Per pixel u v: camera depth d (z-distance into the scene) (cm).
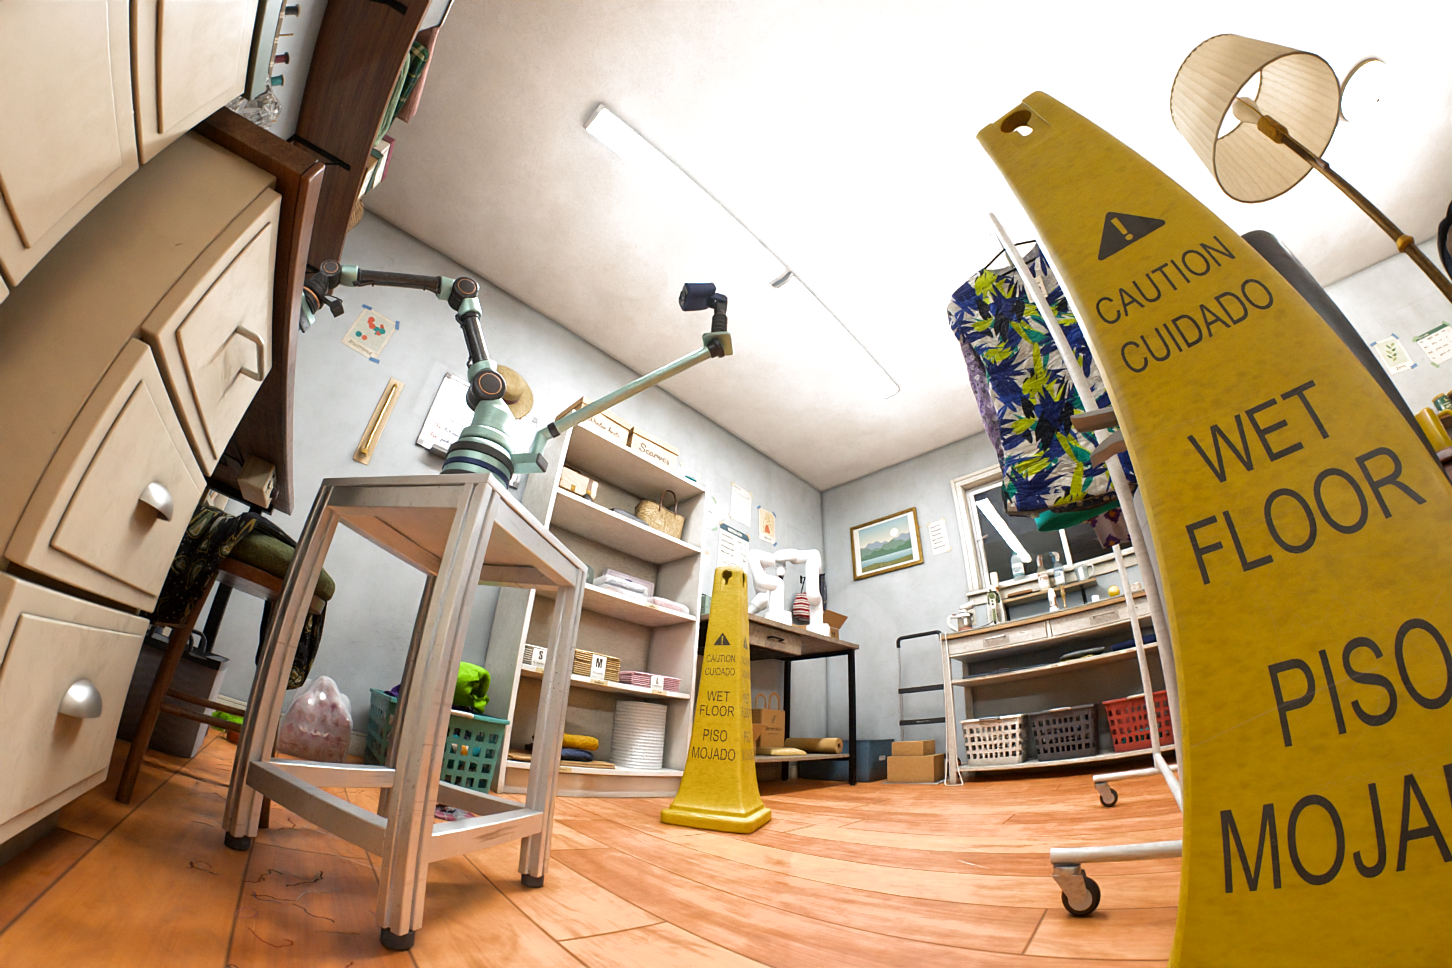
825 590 383.9
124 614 30.2
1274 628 13.1
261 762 46.4
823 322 259.4
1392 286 119.9
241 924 25.2
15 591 13.3
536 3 127.1
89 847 21.0
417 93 122.1
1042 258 97.9
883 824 130.4
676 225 217.5
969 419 329.0
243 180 31.1
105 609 26.0
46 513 16.0
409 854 38.3
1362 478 11.1
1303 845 8.2
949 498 341.2
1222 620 15.4
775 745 265.5
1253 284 17.6
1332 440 12.7
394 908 34.9
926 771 233.6
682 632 233.3
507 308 254.1
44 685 16.3
